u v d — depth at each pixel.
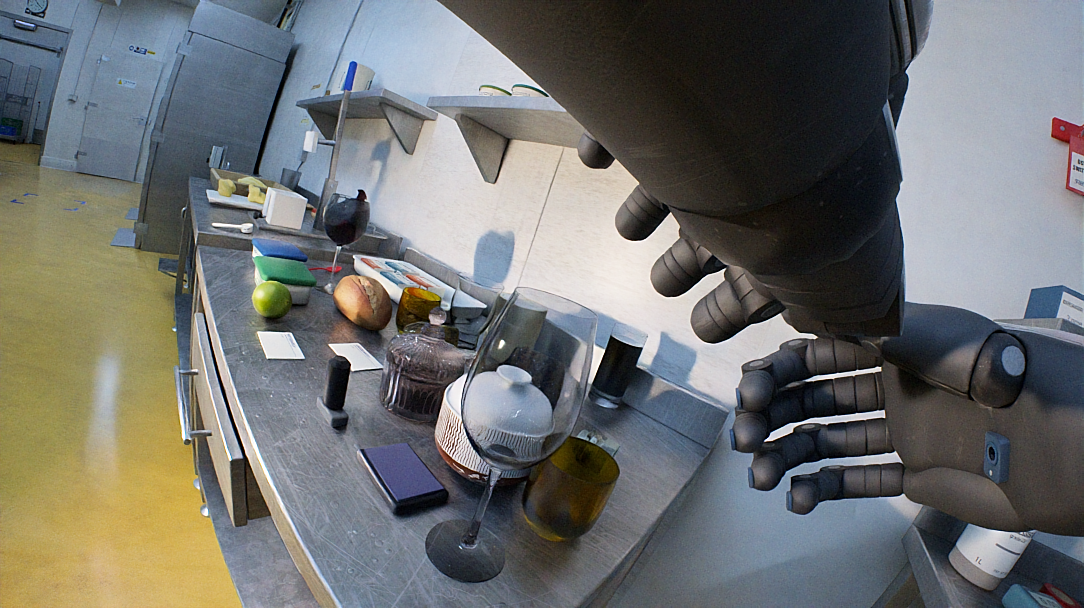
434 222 1.260
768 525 0.600
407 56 1.516
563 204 0.954
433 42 1.401
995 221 0.389
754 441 0.184
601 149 0.156
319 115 1.808
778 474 0.175
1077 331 0.198
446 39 1.346
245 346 0.451
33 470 0.541
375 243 1.242
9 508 0.406
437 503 0.330
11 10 1.895
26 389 0.727
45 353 0.926
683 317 0.755
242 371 0.397
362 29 1.917
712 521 0.668
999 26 0.337
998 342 0.090
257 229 1.013
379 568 0.235
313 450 0.331
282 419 0.353
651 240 0.809
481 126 0.991
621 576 0.665
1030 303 0.312
